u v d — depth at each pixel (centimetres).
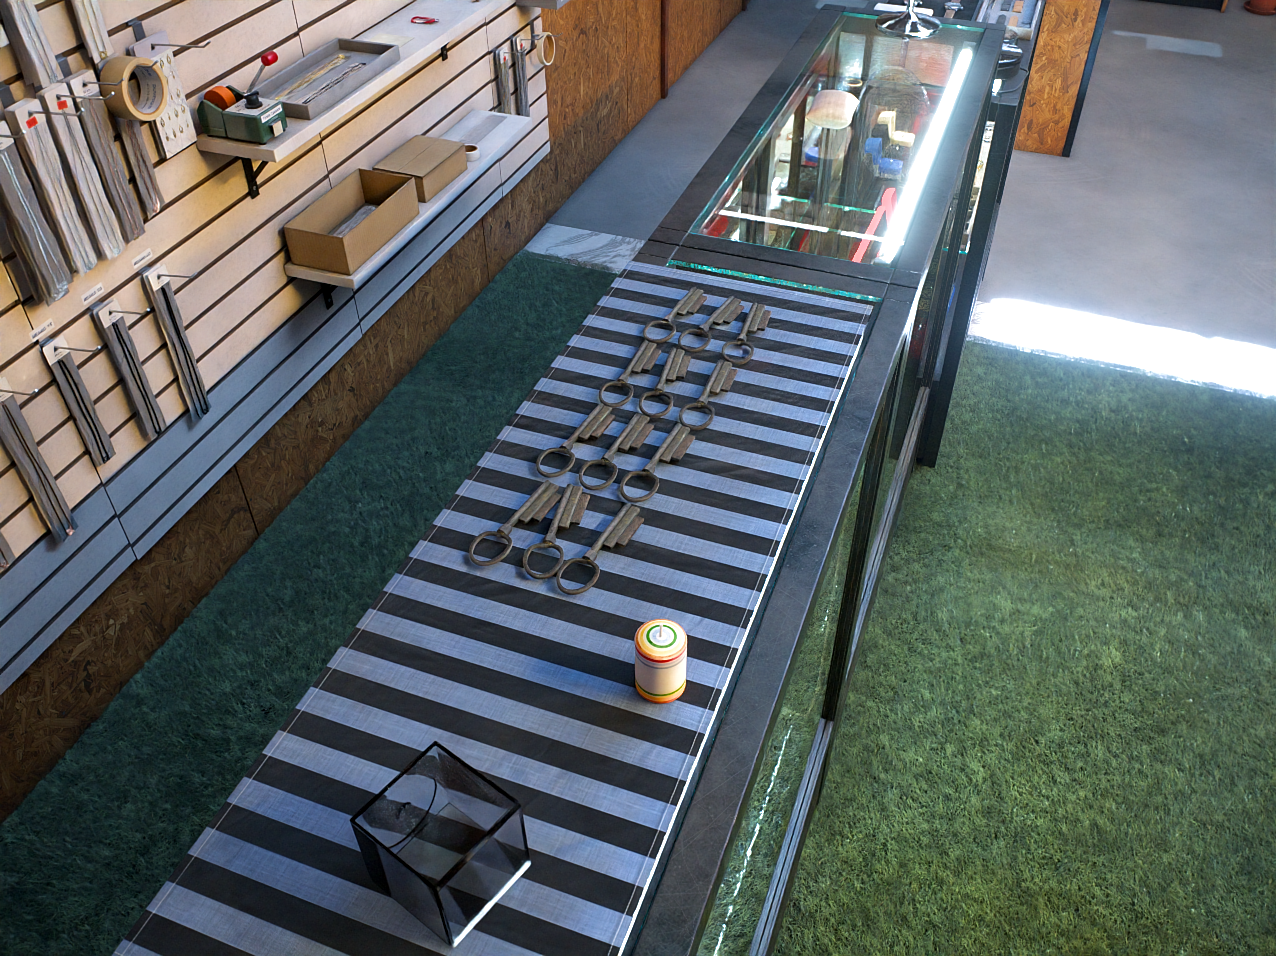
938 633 230.9
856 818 197.0
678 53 459.6
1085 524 255.9
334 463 273.5
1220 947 178.6
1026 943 179.7
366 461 275.0
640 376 115.7
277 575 245.0
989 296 332.7
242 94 198.0
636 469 104.3
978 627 231.1
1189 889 185.5
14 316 170.1
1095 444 278.3
